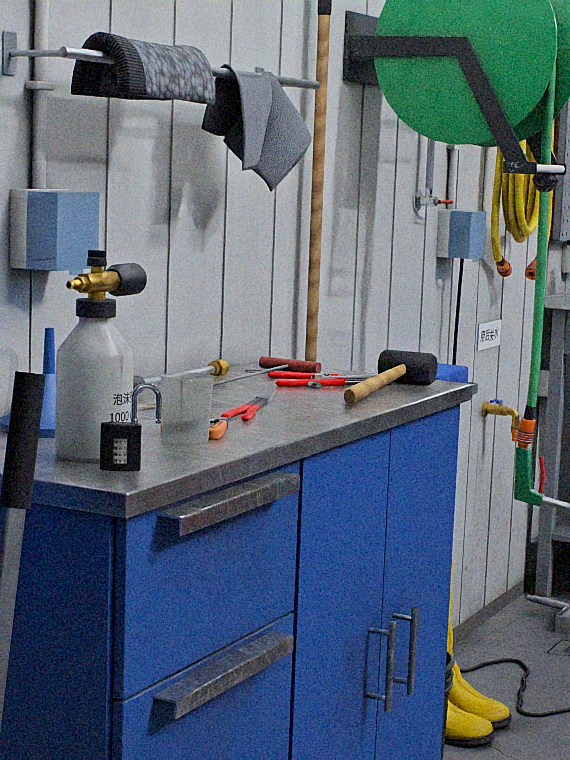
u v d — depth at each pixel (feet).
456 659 12.846
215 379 8.661
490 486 13.685
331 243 10.300
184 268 8.640
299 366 9.039
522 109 9.721
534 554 15.109
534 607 14.449
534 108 10.253
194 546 6.265
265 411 7.633
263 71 9.196
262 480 6.653
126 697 5.911
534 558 15.122
